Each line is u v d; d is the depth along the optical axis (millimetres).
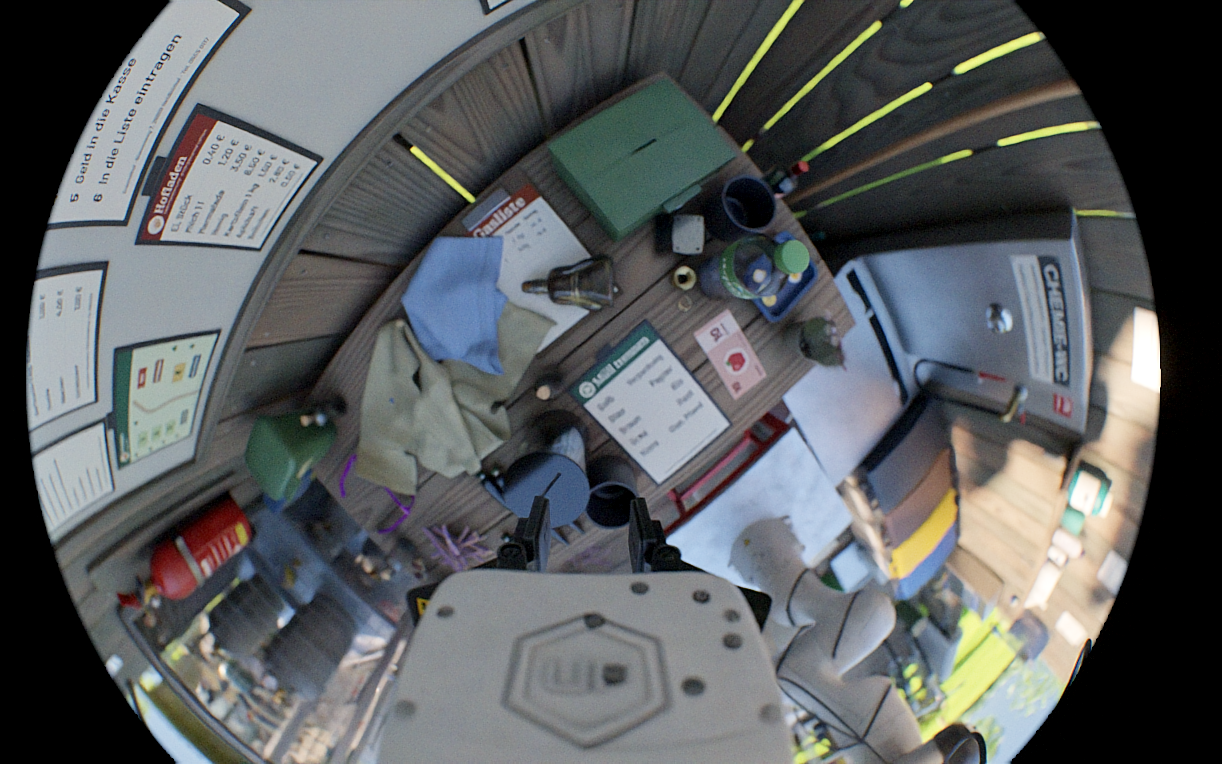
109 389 82
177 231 106
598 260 449
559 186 465
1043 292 221
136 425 133
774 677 58
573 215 474
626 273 491
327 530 1034
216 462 375
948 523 913
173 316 148
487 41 202
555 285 458
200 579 266
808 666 333
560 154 379
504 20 192
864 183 666
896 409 860
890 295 728
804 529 686
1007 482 571
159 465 196
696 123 368
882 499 868
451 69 210
